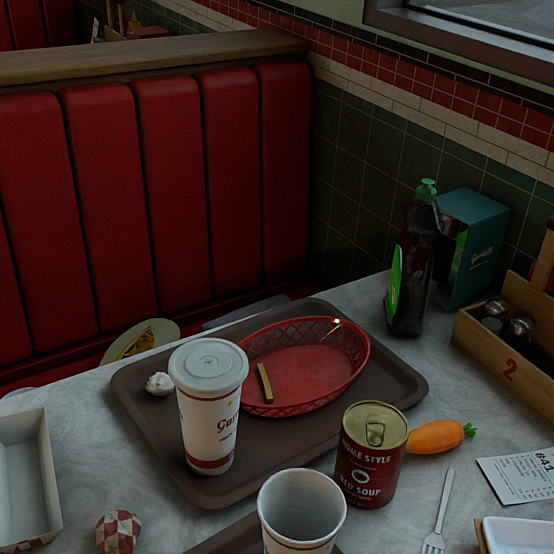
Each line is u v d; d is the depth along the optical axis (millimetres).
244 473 827
